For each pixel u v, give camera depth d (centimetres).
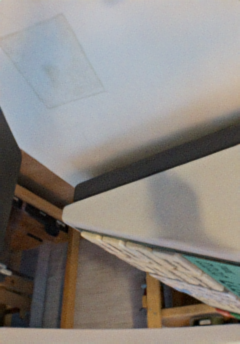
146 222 19.9
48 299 185.4
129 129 23.3
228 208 17.5
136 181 22.2
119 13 16.4
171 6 16.1
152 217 19.8
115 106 21.7
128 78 19.9
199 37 17.5
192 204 18.8
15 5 15.9
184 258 20.0
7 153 9.6
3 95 20.7
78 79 19.9
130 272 174.6
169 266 23.0
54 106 21.6
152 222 19.6
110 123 22.9
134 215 20.7
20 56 18.4
